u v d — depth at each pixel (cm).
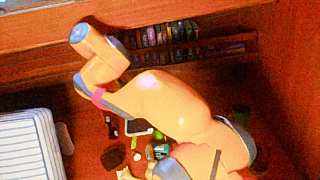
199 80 149.3
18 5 67.3
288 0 82.2
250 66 128.5
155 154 103.4
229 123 47.1
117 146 117.0
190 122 42.3
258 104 124.4
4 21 71.6
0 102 136.9
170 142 112.7
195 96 44.5
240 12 132.6
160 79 48.5
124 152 112.9
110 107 55.6
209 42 110.7
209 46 120.9
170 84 46.7
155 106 45.6
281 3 87.1
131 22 83.2
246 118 112.0
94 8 74.8
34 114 72.8
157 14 82.7
